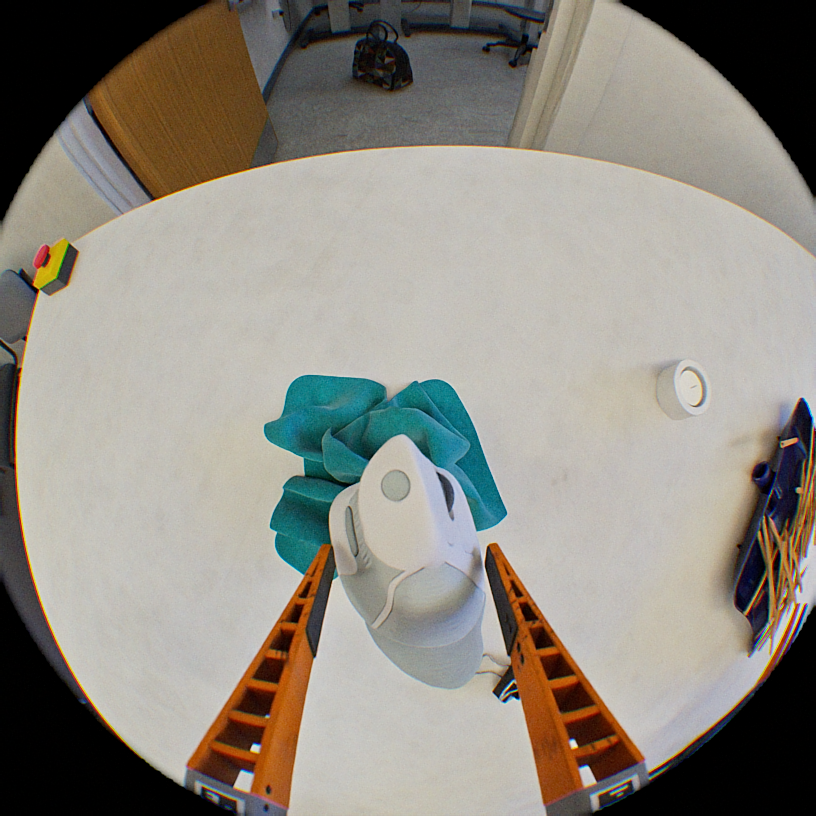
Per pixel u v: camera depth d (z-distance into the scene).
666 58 0.247
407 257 0.357
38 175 0.249
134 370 0.331
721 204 0.406
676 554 0.299
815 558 0.274
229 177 0.385
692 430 0.326
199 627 0.279
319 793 0.228
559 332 0.343
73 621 0.258
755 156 0.377
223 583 0.291
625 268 0.362
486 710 0.267
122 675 0.250
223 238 0.363
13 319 0.525
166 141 0.590
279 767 0.050
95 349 0.336
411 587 0.122
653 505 0.310
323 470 0.313
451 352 0.337
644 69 0.311
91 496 0.300
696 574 0.293
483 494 0.311
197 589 0.288
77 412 0.320
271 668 0.086
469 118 1.467
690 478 0.315
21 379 0.327
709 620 0.278
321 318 0.343
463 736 0.259
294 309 0.344
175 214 0.374
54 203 0.392
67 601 0.265
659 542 0.302
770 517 0.291
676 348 0.344
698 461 0.319
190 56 0.488
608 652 0.278
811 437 0.276
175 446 0.316
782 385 0.340
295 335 0.339
